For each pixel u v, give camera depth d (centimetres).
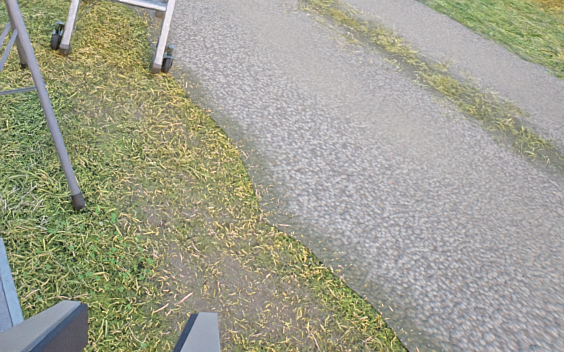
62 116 174.3
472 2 522.0
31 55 136.3
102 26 248.3
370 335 120.5
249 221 149.4
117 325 108.6
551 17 565.3
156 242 133.6
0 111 166.5
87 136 167.7
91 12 260.5
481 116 260.6
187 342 9.1
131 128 177.7
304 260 140.3
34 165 148.8
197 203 151.3
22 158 150.6
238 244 140.3
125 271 122.9
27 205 134.5
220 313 117.8
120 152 164.4
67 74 199.9
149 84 208.3
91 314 109.5
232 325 115.3
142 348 101.7
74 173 150.3
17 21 136.0
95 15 257.4
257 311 120.6
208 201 153.3
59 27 210.8
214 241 139.1
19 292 109.7
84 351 100.9
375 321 124.9
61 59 207.9
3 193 136.1
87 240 128.9
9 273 49.5
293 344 113.9
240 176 167.2
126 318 110.8
